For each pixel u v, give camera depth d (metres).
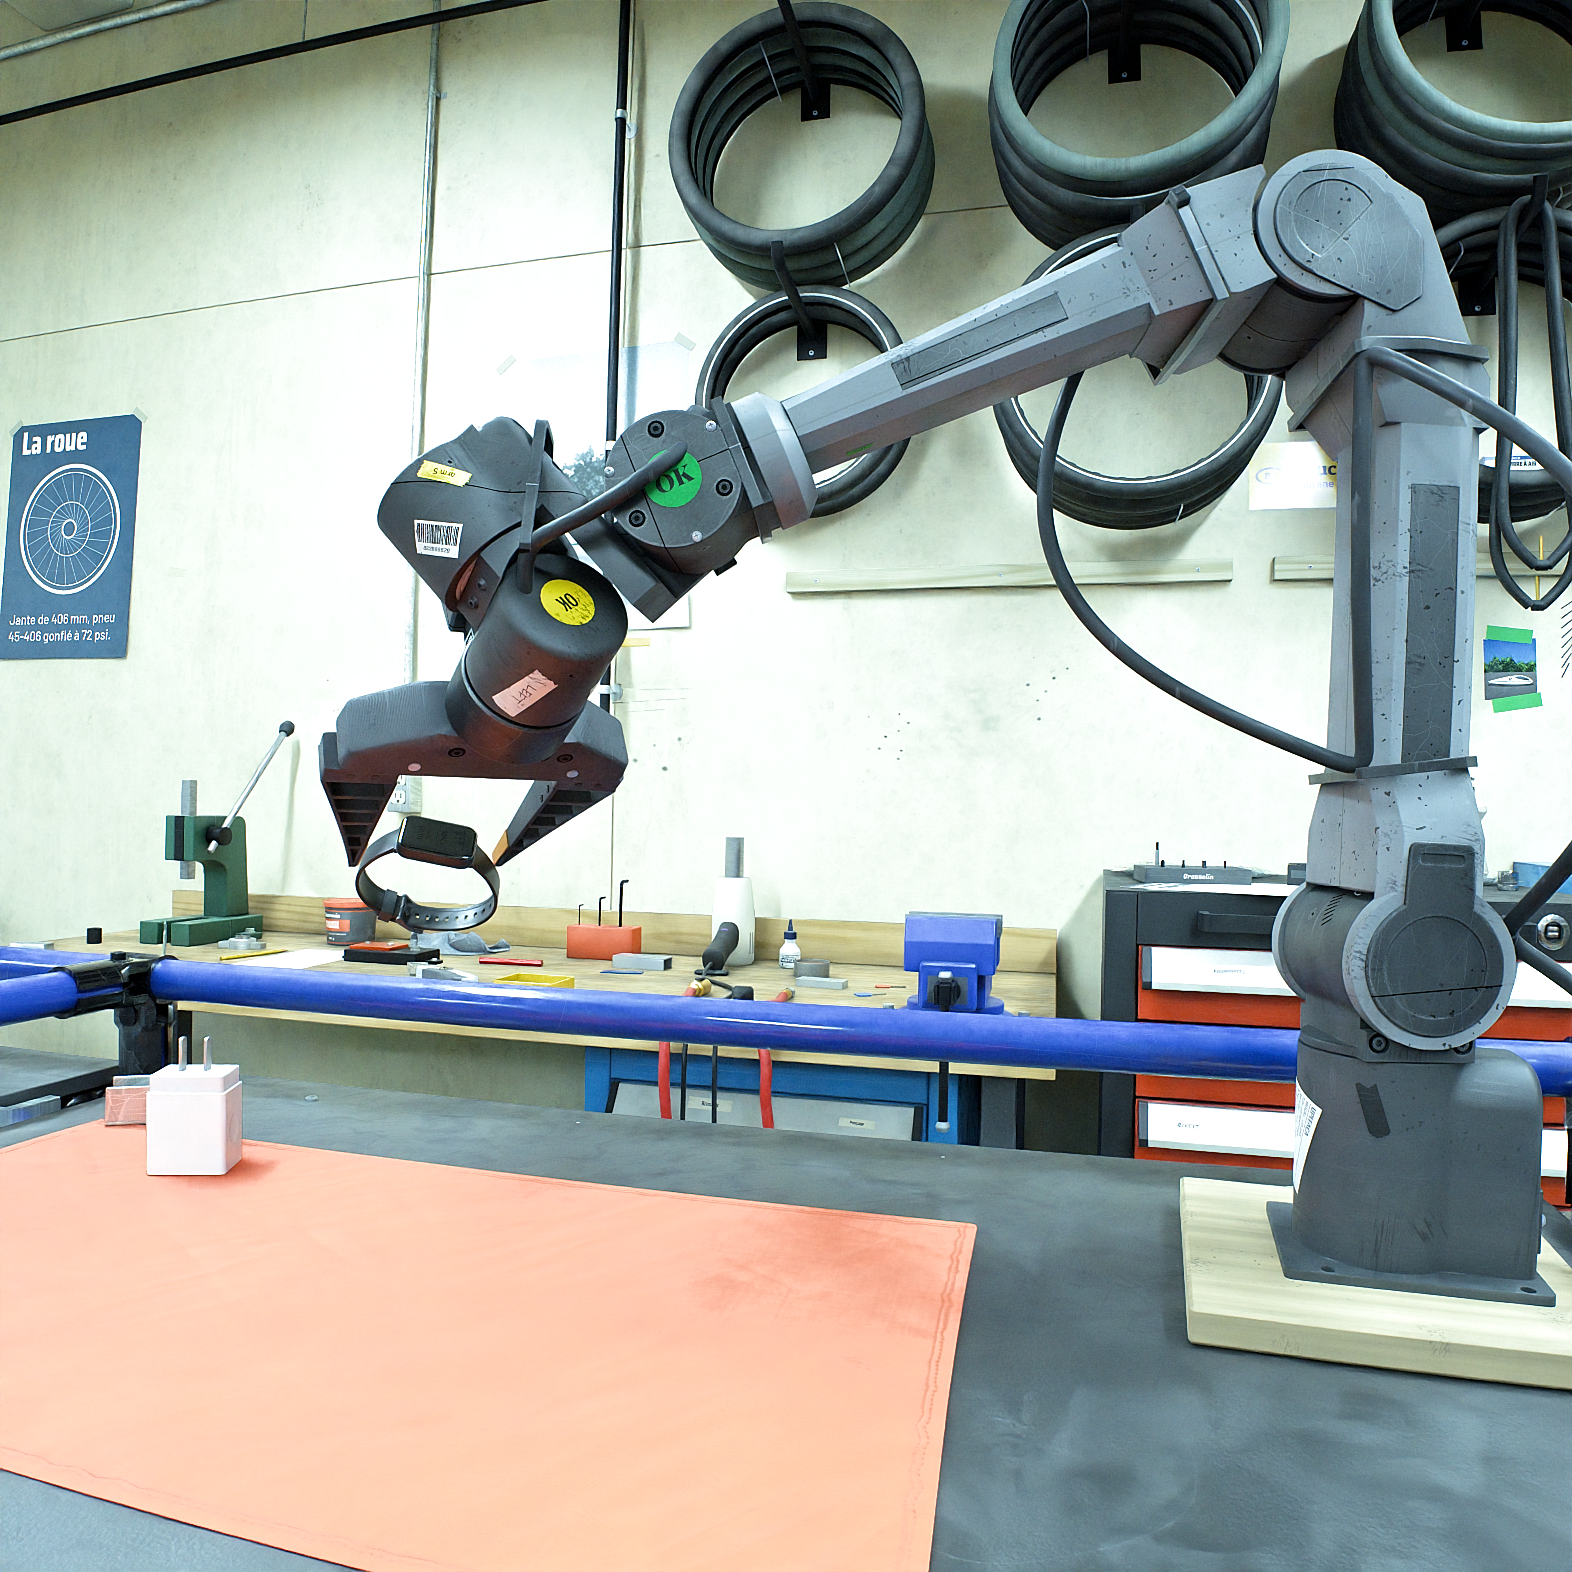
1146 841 1.941
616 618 0.453
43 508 2.577
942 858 2.030
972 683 2.022
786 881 2.102
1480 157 1.590
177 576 2.470
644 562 0.474
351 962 1.922
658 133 2.198
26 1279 0.406
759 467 0.425
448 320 2.308
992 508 2.019
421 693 0.488
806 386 2.111
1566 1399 0.338
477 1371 0.355
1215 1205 0.483
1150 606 1.947
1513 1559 0.262
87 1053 2.512
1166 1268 0.449
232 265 2.454
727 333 2.041
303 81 2.420
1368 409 0.389
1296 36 1.897
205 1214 0.483
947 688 2.033
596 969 1.907
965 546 2.030
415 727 0.480
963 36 2.047
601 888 2.195
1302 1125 0.430
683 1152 0.597
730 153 2.159
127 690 2.500
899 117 2.049
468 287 2.298
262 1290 0.409
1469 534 0.407
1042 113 2.008
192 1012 2.437
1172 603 1.938
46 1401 0.323
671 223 2.187
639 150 2.208
